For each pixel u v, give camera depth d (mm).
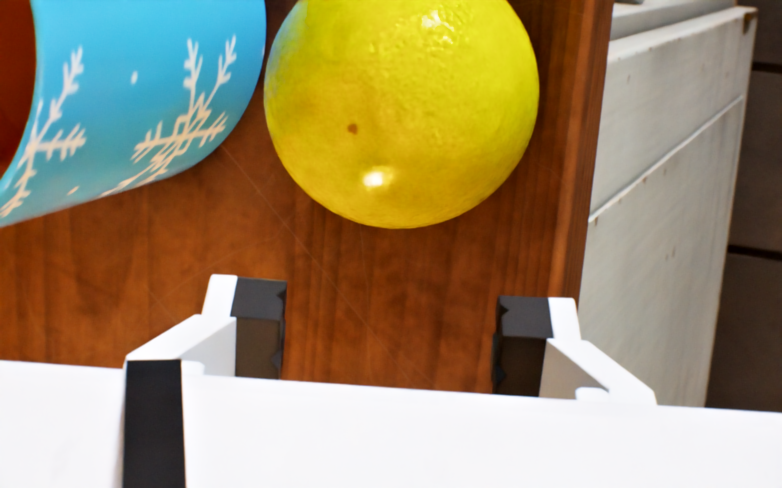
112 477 225
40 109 331
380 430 239
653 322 807
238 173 451
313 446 235
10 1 459
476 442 238
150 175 422
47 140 339
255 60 435
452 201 375
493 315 433
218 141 444
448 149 362
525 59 377
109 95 358
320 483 227
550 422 244
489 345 434
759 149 1284
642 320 766
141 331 470
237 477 227
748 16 1051
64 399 240
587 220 449
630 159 673
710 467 236
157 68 378
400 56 357
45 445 230
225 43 413
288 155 377
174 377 246
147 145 394
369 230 440
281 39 377
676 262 863
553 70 415
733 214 1300
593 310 622
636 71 653
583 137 424
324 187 375
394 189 367
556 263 425
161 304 466
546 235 424
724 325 1318
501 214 427
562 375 279
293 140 372
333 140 365
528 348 284
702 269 1004
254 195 450
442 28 361
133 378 245
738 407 1326
